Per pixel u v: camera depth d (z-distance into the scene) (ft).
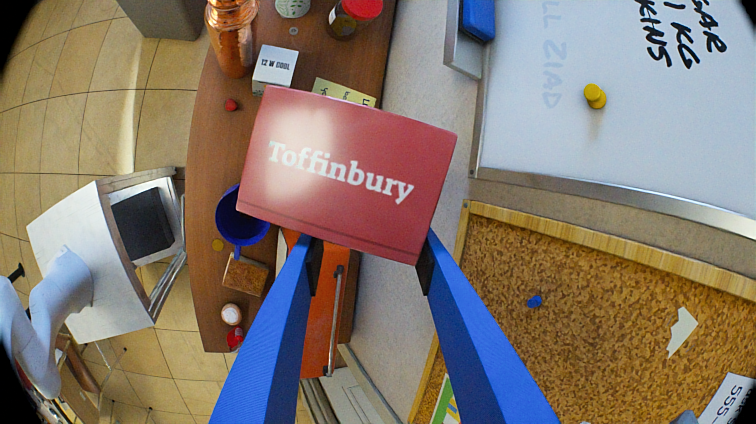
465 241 1.064
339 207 0.288
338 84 1.684
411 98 1.578
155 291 1.753
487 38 0.890
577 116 0.642
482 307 0.219
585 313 0.578
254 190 0.284
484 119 0.996
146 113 2.747
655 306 0.379
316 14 1.479
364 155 0.279
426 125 0.274
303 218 0.290
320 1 1.462
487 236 0.966
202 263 1.437
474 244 1.023
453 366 0.214
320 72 1.606
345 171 0.281
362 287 2.072
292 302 0.216
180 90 2.995
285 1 1.225
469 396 0.170
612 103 0.525
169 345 3.404
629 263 0.479
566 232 0.663
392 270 1.675
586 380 0.507
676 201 0.354
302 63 1.531
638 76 0.426
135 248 2.436
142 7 1.467
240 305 1.613
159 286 1.835
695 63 0.225
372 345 1.872
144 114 2.729
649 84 0.398
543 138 0.763
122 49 2.100
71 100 1.639
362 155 0.279
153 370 3.159
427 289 0.317
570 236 0.650
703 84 0.222
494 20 0.855
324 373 1.394
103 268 1.125
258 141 0.275
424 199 0.286
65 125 1.671
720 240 0.229
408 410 1.379
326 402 4.417
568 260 0.660
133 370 2.851
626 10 0.384
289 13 1.346
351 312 2.089
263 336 0.171
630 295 0.459
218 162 1.401
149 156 2.933
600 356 0.493
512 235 0.863
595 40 0.529
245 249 1.583
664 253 0.375
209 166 1.375
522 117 0.837
